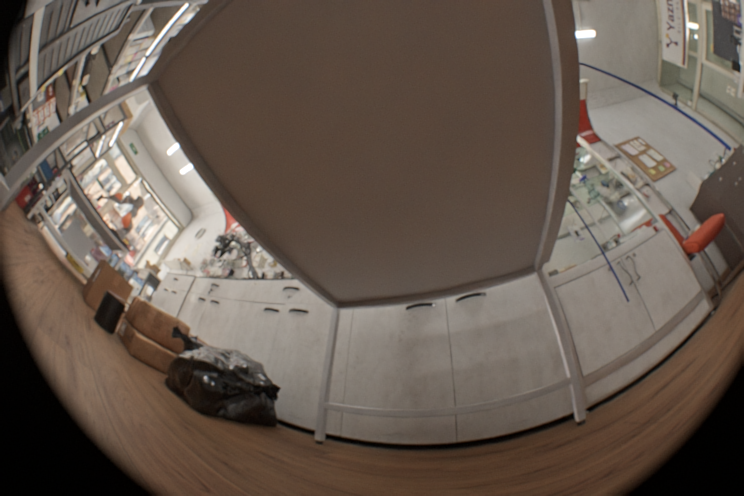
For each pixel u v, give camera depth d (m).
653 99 1.976
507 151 0.512
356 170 0.555
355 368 0.814
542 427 0.363
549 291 0.704
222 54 0.382
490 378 0.610
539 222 0.662
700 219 0.627
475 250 0.740
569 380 0.389
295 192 0.603
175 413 0.185
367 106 0.462
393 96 0.449
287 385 0.759
